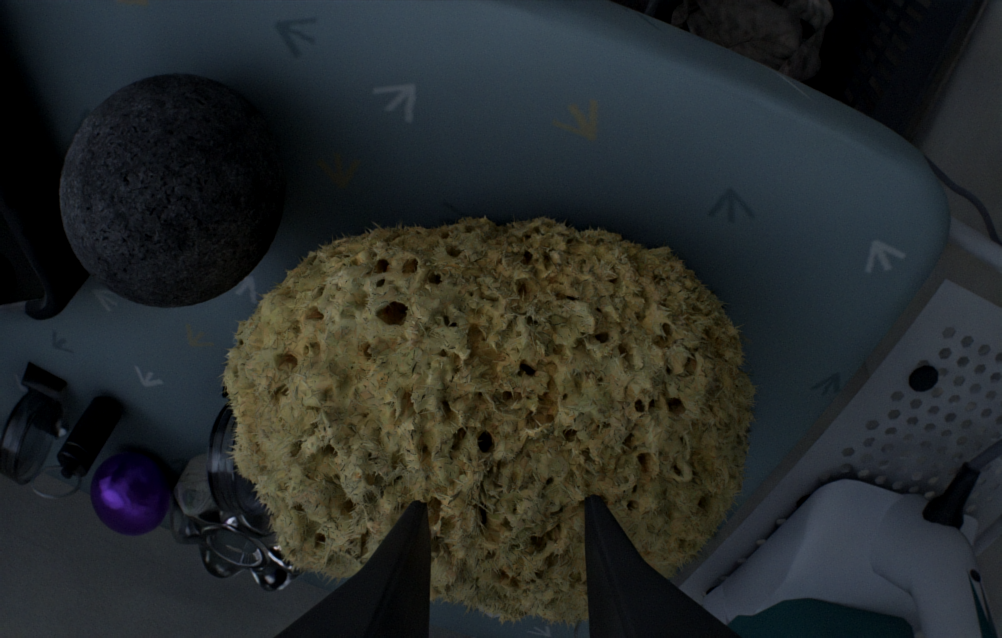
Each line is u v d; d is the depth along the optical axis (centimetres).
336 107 23.5
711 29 97.8
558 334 18.4
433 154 24.0
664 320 19.0
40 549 40.9
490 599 19.8
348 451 18.2
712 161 22.6
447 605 41.4
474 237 20.3
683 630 9.9
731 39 95.7
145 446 37.0
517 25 20.9
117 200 18.7
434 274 19.5
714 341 20.2
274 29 22.0
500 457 17.8
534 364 18.0
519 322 18.2
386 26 21.5
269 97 23.6
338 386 18.6
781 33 92.6
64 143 25.8
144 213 18.9
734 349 21.1
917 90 77.4
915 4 79.1
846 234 23.2
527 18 20.8
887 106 83.5
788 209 23.1
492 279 19.1
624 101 21.9
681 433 18.2
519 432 17.9
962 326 27.0
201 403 33.8
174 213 19.1
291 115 23.9
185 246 19.6
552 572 18.6
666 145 22.5
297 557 19.9
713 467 19.1
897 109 81.2
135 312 30.8
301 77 23.0
